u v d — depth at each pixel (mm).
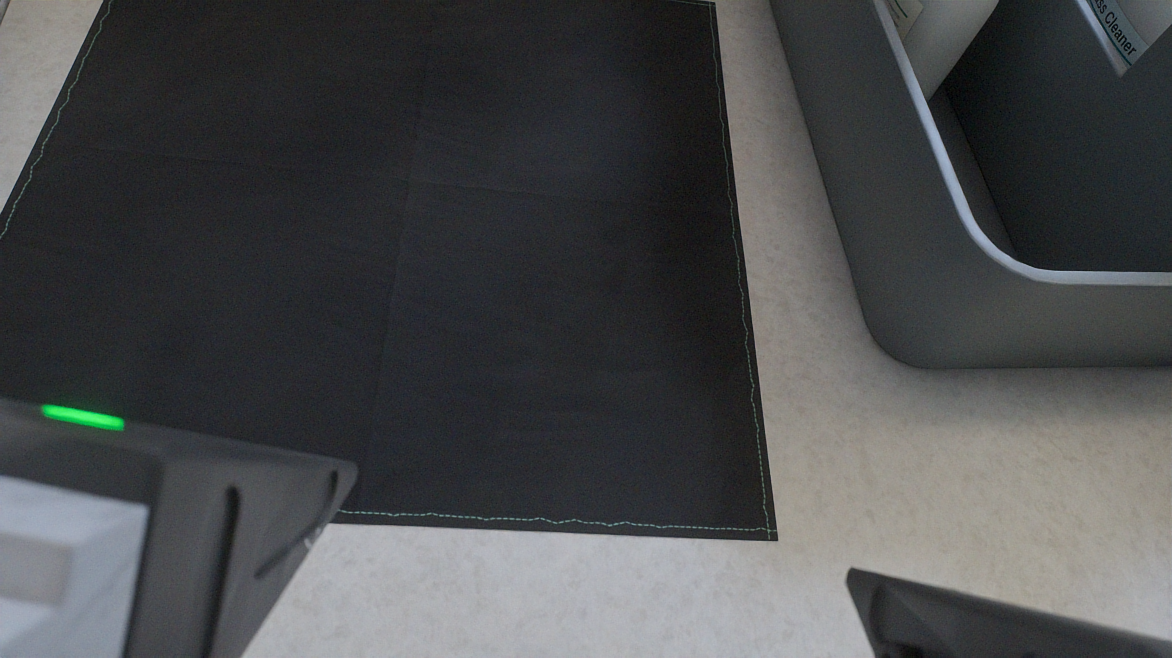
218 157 418
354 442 352
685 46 523
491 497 350
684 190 459
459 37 492
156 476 55
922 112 353
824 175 473
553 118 471
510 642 322
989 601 84
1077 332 380
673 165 467
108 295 369
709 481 370
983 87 500
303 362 368
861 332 429
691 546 354
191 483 60
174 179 406
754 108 505
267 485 77
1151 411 434
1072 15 428
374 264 400
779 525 366
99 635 52
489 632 323
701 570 350
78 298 365
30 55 432
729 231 449
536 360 388
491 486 352
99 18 453
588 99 483
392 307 389
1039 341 388
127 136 415
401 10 496
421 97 462
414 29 490
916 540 373
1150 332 388
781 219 461
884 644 94
